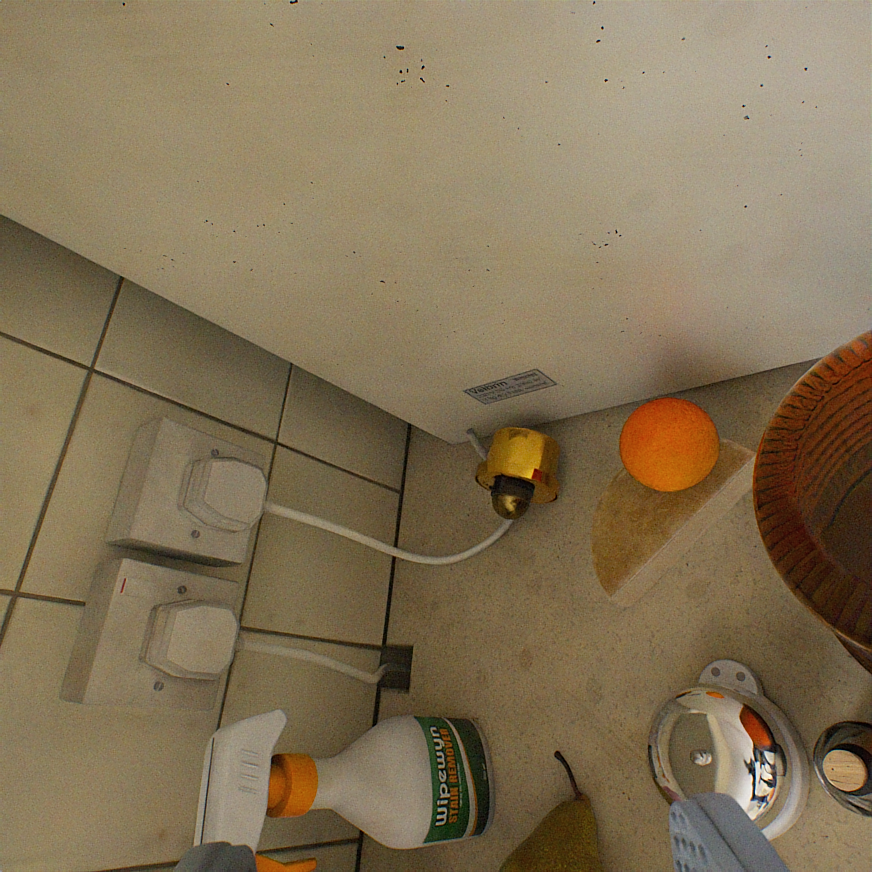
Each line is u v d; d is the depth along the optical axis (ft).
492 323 1.317
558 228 1.039
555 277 1.158
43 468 1.342
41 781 1.238
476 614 1.769
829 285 1.113
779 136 0.841
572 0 0.702
